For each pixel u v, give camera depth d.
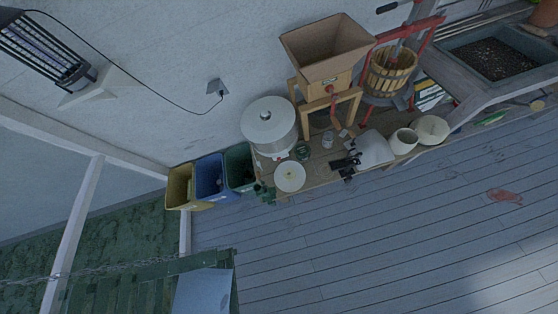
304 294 1.102
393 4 0.520
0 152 0.873
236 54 0.774
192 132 1.172
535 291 0.830
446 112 1.231
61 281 0.644
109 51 0.626
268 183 0.914
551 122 1.205
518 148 1.188
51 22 0.506
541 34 0.669
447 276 0.969
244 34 0.704
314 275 1.140
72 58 0.575
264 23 0.687
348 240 1.192
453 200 1.147
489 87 0.633
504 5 0.827
